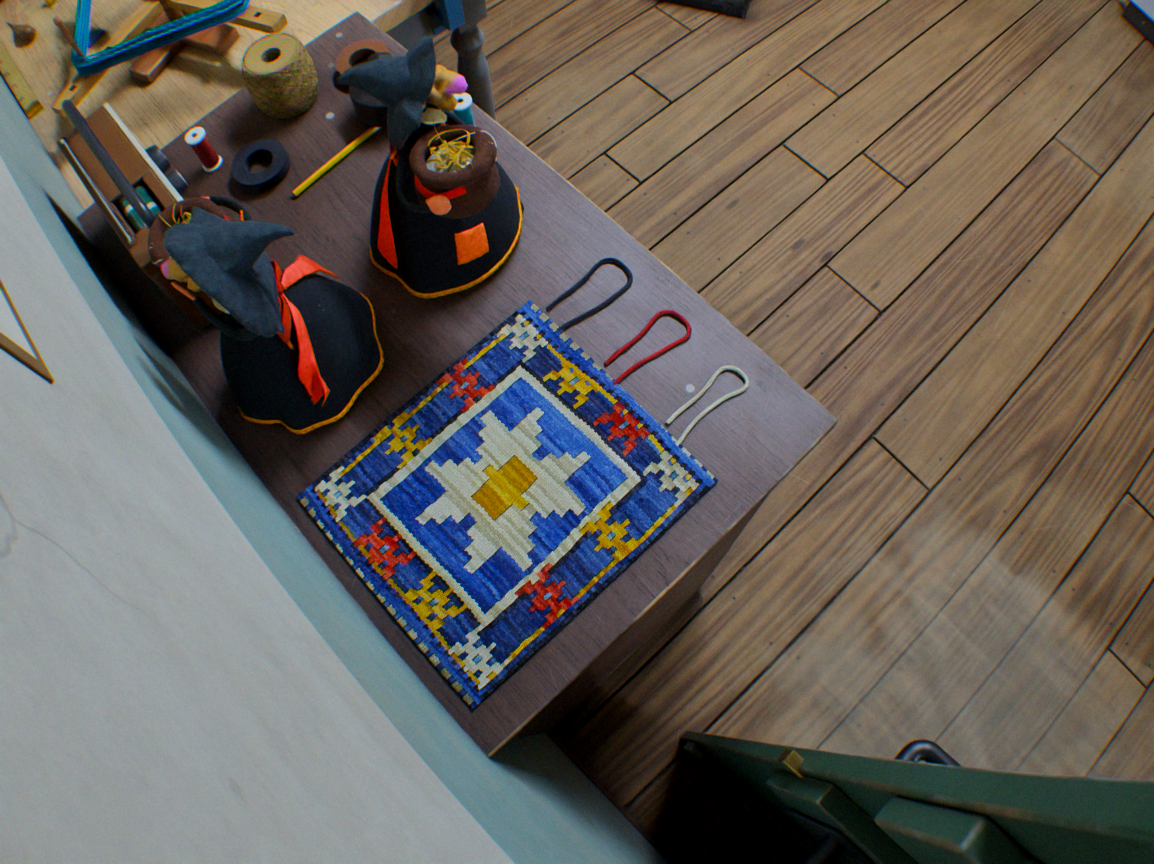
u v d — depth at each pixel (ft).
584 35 7.047
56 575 0.709
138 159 2.391
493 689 2.244
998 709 4.979
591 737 5.019
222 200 2.190
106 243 2.829
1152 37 7.021
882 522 5.445
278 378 2.288
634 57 6.933
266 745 0.882
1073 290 6.046
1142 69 6.946
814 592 5.297
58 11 3.929
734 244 6.227
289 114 2.977
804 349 5.903
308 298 2.275
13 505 0.722
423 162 2.129
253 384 2.315
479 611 2.321
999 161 6.494
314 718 1.128
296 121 2.988
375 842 0.932
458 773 1.691
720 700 5.076
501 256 2.665
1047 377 5.788
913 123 6.638
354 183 2.868
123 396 1.555
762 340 5.935
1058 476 5.518
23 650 0.555
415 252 2.514
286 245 2.785
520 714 2.231
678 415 2.526
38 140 3.418
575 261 2.725
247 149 2.880
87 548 0.833
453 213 2.194
